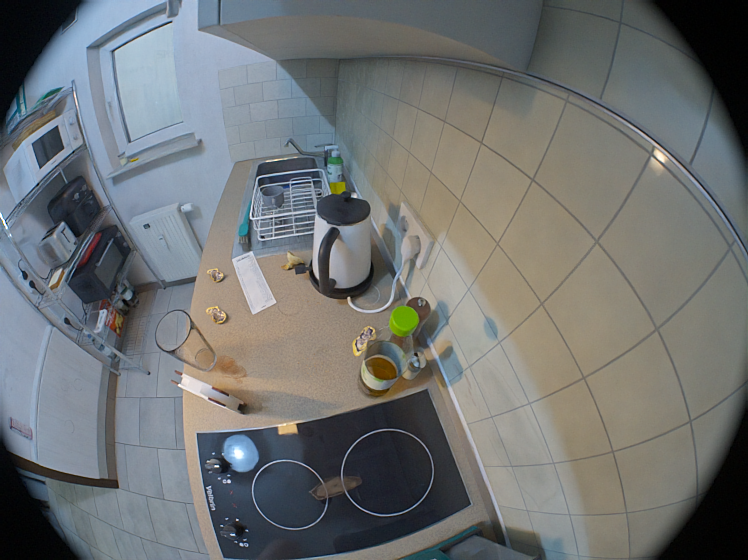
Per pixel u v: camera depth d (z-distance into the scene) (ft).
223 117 2.863
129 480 1.877
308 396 1.425
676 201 0.191
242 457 1.075
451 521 0.926
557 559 0.314
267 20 0.307
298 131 3.568
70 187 1.543
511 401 0.908
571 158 0.491
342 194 1.532
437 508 0.985
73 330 2.066
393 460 1.196
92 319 2.392
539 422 0.726
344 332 1.763
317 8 0.300
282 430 1.241
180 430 3.063
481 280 1.068
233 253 2.132
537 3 0.252
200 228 4.311
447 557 0.618
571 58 0.311
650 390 0.279
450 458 1.210
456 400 1.397
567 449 0.554
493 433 1.028
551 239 0.652
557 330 0.666
